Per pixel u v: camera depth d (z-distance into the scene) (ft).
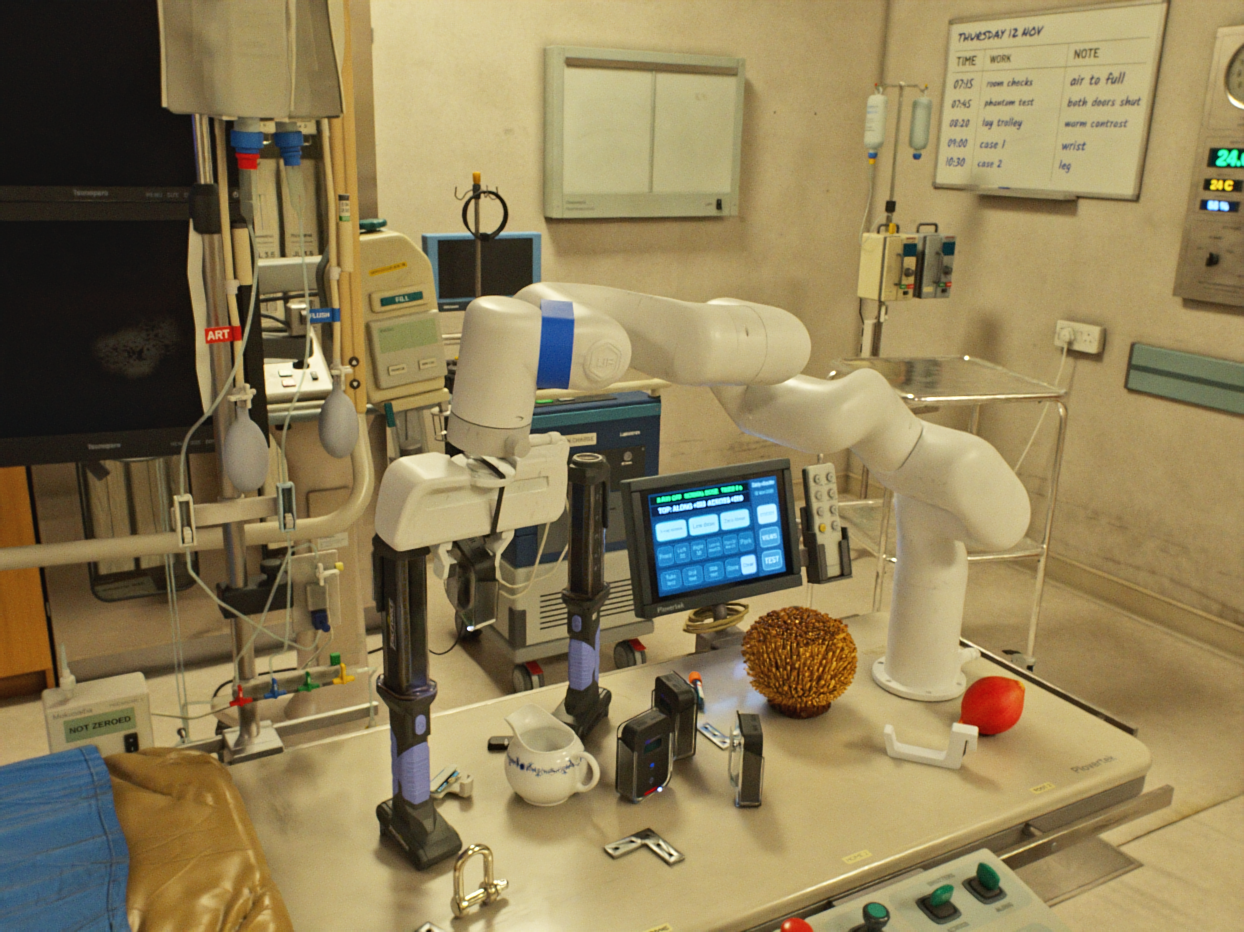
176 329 5.379
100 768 3.705
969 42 13.324
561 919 3.447
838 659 4.617
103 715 4.156
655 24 12.895
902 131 14.501
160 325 5.348
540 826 3.910
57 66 4.896
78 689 4.214
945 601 4.769
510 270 10.435
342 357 5.599
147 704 4.228
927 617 4.793
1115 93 11.725
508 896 3.545
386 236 6.844
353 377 5.633
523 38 12.171
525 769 3.943
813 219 14.761
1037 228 12.841
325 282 6.897
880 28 14.468
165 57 3.452
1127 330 11.986
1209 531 11.446
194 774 3.721
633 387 9.460
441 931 3.359
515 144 12.450
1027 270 13.037
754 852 3.795
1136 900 7.673
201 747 4.465
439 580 12.881
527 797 3.983
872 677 5.064
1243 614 11.235
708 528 5.465
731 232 14.179
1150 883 7.854
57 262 5.112
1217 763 9.417
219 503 4.130
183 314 5.371
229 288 3.808
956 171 13.746
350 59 5.217
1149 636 11.853
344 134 5.290
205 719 9.725
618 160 12.830
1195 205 10.984
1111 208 11.973
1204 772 9.275
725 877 3.663
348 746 4.389
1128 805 4.238
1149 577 12.124
